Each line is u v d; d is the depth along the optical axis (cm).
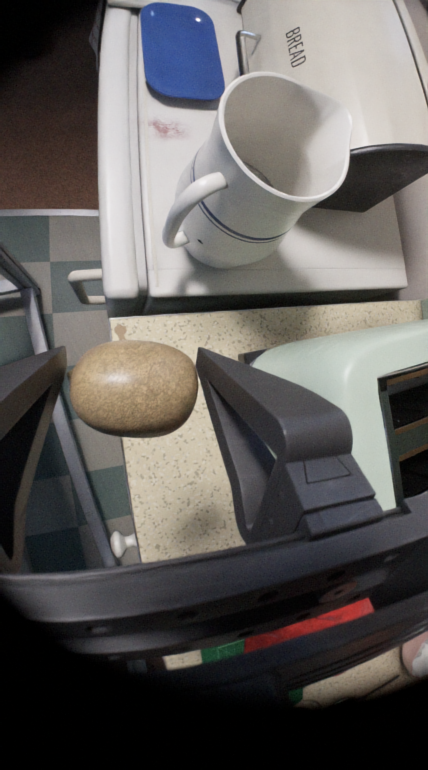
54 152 111.3
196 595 5.0
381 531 6.8
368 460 23.1
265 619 6.8
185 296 39.6
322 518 6.8
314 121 28.3
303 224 47.6
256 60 43.5
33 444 9.2
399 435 24.5
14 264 75.9
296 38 38.6
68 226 111.4
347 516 6.9
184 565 5.7
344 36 36.6
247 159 36.5
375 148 35.1
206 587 5.2
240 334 40.5
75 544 100.9
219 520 36.9
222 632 6.4
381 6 37.5
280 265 45.2
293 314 44.0
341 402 23.1
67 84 114.8
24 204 105.7
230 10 46.6
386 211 55.3
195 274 40.0
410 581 7.2
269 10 40.9
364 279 51.4
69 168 113.2
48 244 108.0
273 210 25.4
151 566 5.5
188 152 41.2
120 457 110.9
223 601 5.2
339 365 23.9
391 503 23.6
